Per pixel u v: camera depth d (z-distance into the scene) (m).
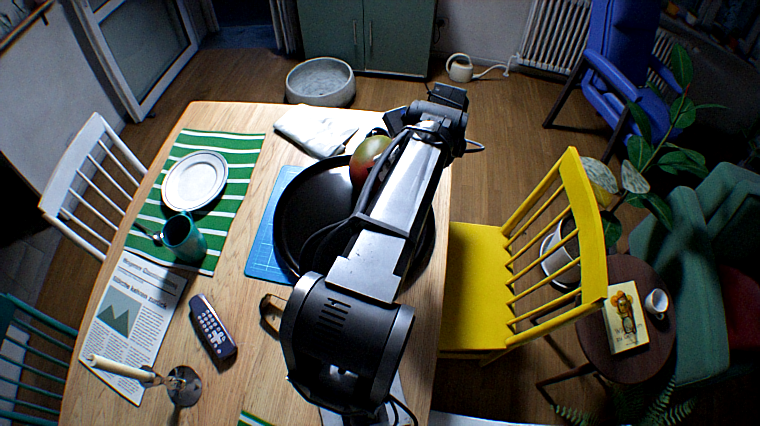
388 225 0.271
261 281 0.694
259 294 0.678
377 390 0.223
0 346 0.463
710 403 0.986
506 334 0.908
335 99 1.918
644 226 1.259
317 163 0.835
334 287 0.236
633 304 0.862
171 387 0.504
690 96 1.982
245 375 0.583
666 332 0.818
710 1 1.304
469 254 1.050
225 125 0.949
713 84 1.787
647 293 0.901
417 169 0.330
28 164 1.224
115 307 0.631
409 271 0.698
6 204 1.674
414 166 0.333
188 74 2.351
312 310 0.219
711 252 0.860
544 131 1.985
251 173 0.844
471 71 2.149
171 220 0.668
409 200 0.298
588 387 1.172
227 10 2.965
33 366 1.069
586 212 0.663
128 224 0.762
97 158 1.827
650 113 1.374
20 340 1.074
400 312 0.223
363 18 1.852
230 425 0.524
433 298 0.678
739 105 1.798
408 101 2.101
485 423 0.770
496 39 2.149
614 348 0.794
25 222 1.589
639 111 0.885
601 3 1.258
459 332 0.917
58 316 1.268
